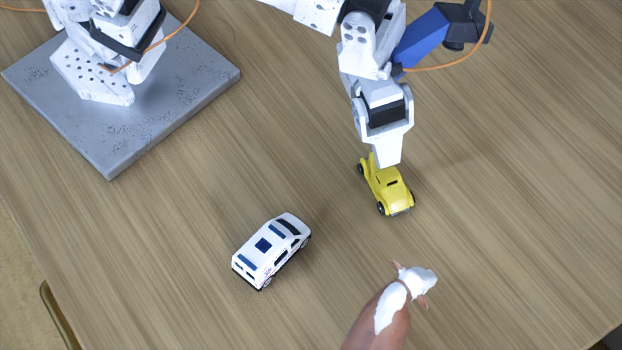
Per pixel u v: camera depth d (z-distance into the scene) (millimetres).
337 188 677
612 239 654
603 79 741
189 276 633
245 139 702
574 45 762
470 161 692
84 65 706
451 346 605
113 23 607
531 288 631
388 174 654
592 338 610
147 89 712
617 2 791
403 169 687
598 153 698
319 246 648
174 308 619
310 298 624
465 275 636
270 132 706
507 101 726
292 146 698
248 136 703
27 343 1357
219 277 633
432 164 690
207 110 717
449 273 637
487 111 720
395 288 547
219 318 615
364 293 627
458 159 693
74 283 629
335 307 621
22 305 1393
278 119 713
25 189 673
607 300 626
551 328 614
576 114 719
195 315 616
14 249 1449
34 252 643
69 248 645
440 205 669
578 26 774
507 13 782
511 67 747
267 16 777
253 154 694
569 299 626
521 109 722
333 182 680
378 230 656
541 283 633
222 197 671
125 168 682
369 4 497
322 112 718
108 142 682
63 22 692
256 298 624
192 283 630
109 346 603
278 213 664
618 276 637
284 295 626
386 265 640
